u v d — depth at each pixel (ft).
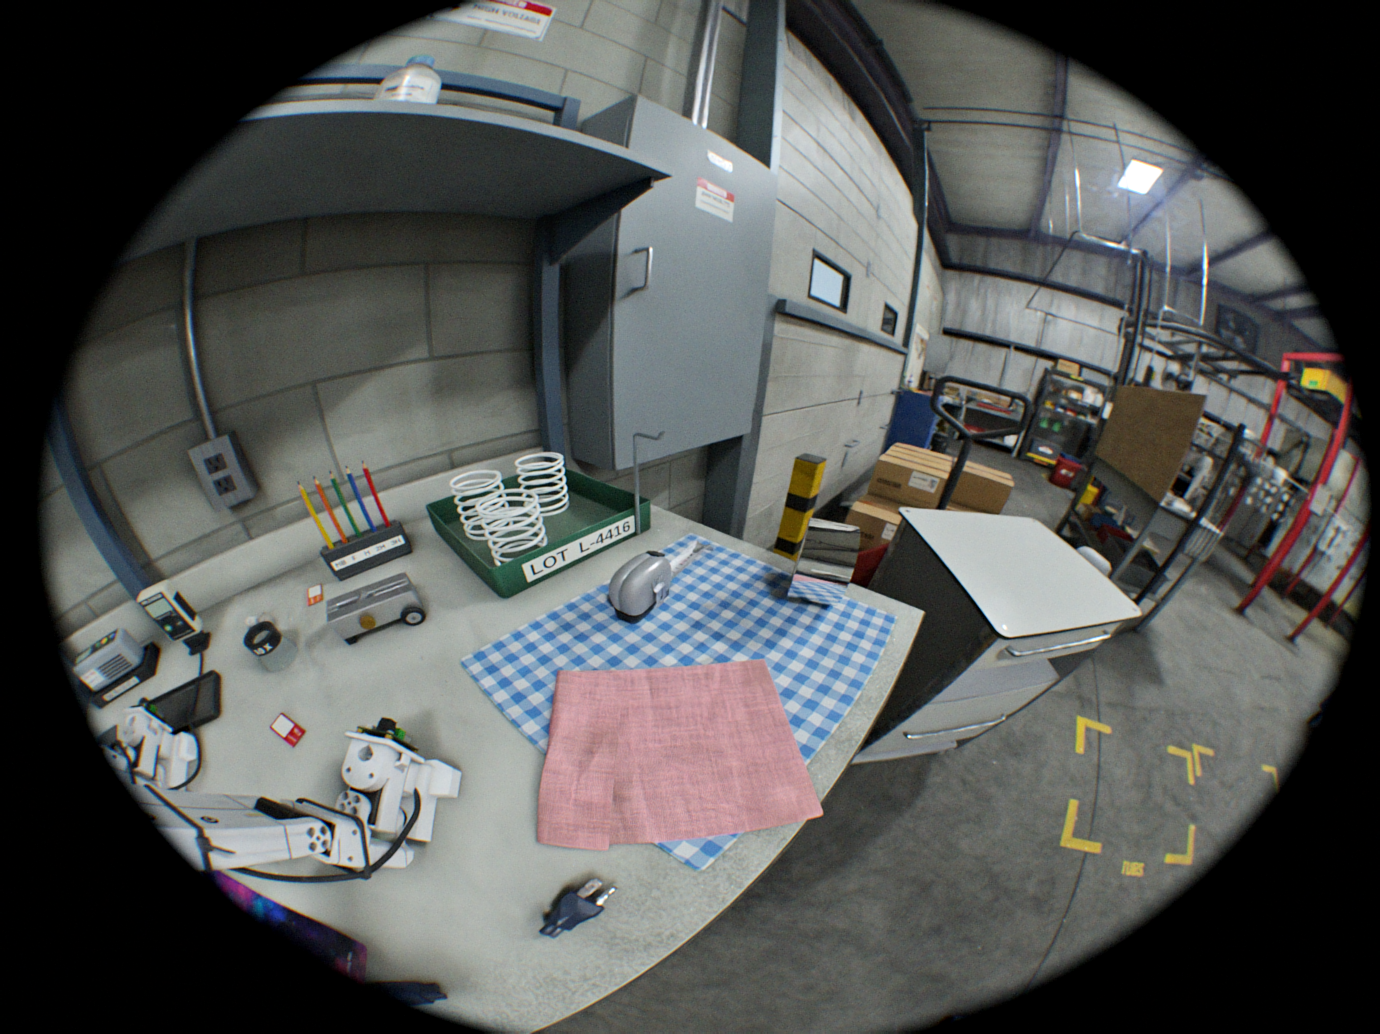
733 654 1.153
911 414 9.821
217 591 0.843
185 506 0.688
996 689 1.811
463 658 1.007
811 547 1.229
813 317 3.617
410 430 1.661
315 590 1.131
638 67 0.859
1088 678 3.394
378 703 0.763
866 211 3.959
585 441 2.484
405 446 1.675
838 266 4.016
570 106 0.863
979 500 6.168
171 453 0.565
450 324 1.539
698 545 1.689
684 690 1.000
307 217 0.574
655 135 1.157
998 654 1.485
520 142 0.583
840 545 1.218
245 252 0.444
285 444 1.102
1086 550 1.933
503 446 2.201
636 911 0.364
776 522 5.625
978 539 2.108
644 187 1.041
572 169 0.864
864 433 7.853
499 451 2.194
